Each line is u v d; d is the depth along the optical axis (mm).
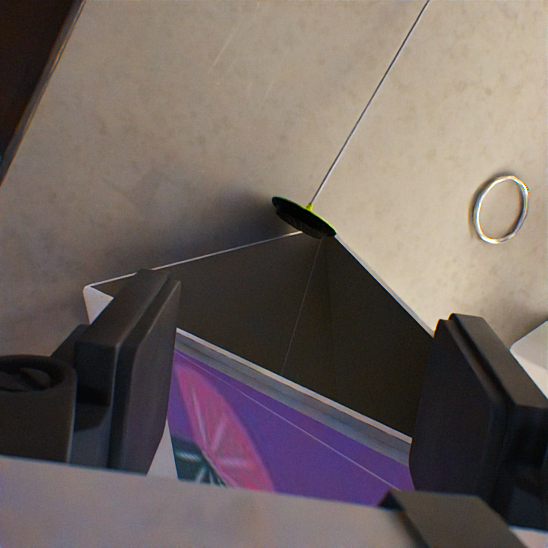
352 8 267
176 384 211
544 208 344
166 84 243
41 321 248
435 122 299
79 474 52
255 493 53
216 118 255
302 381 305
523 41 308
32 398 76
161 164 251
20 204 233
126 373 89
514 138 322
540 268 355
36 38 293
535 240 347
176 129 250
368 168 291
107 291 253
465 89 301
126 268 256
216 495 51
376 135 288
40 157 232
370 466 154
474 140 312
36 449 67
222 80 252
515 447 88
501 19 299
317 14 261
